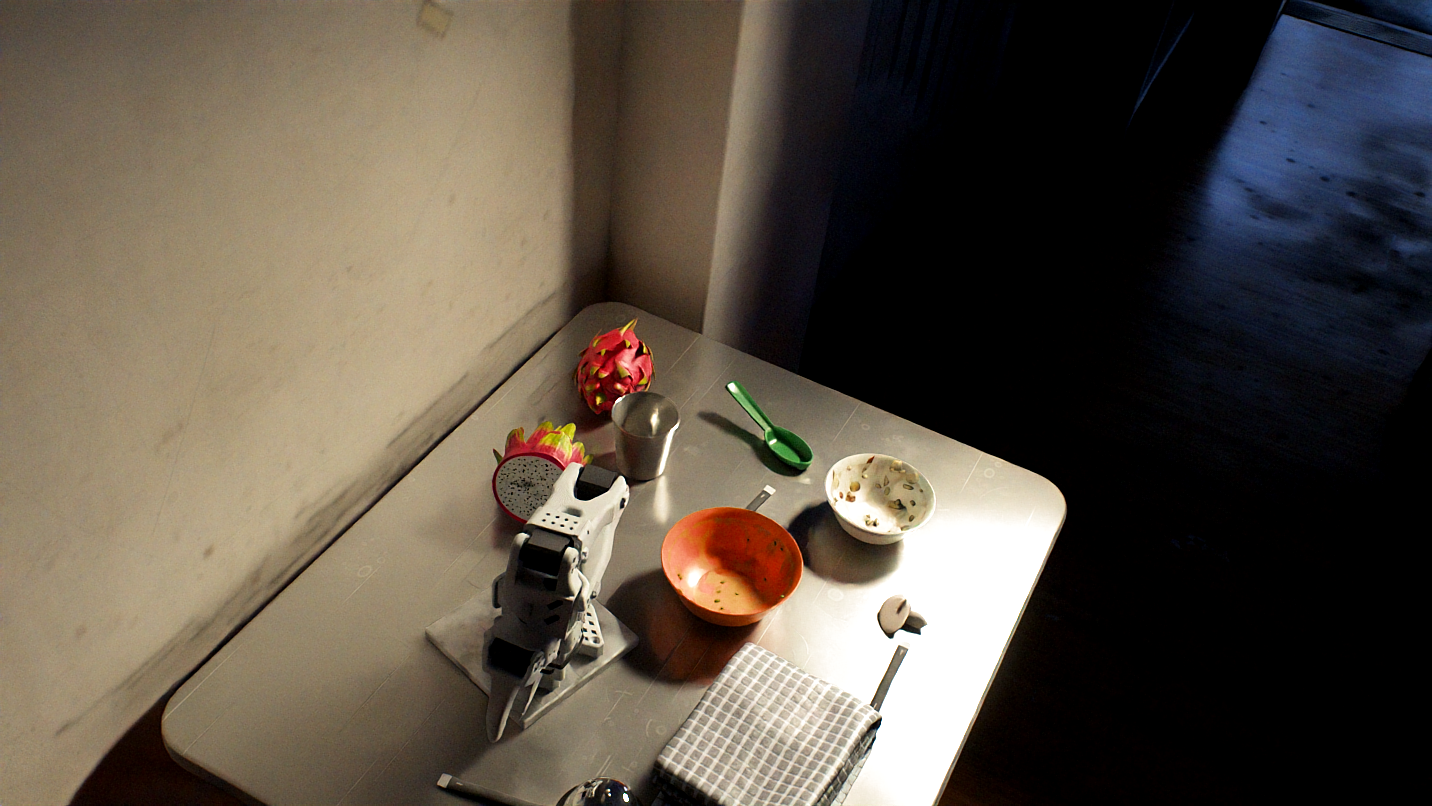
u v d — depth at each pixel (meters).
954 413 2.800
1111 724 2.254
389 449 1.462
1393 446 2.891
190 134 1.012
